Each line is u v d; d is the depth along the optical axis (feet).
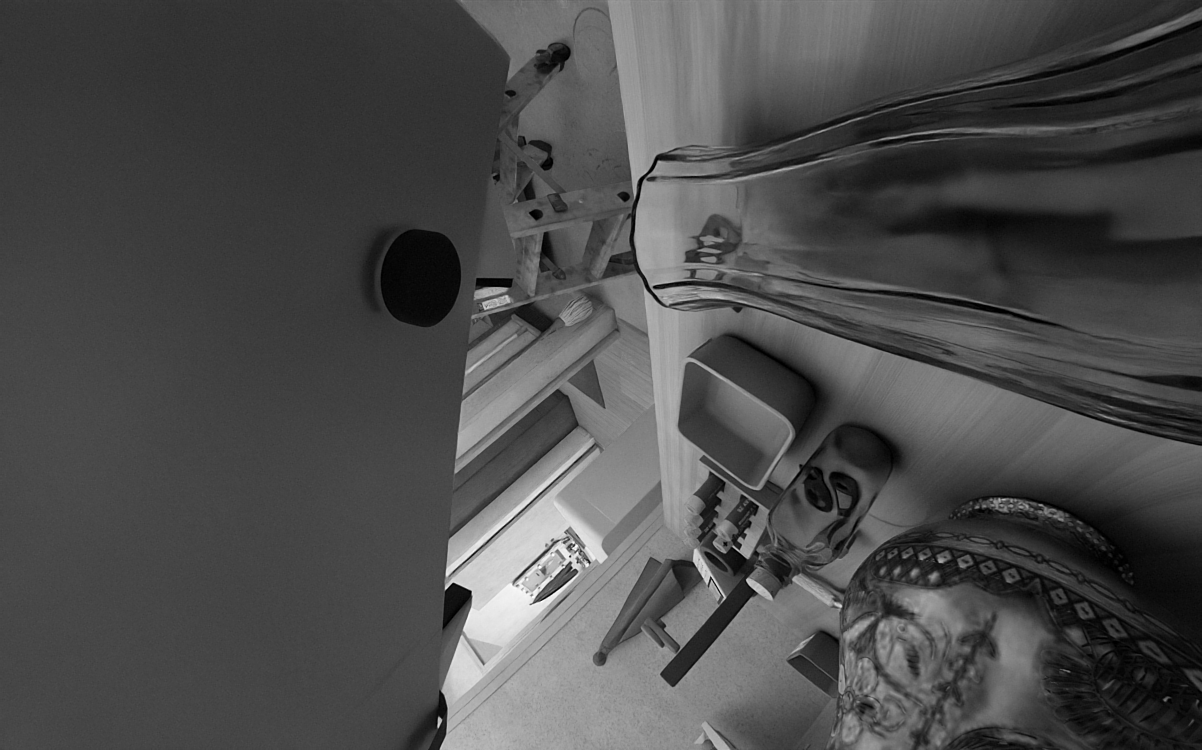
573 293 7.355
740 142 0.514
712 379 0.899
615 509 5.532
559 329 6.900
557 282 4.713
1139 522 0.355
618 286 6.359
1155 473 0.321
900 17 0.289
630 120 0.623
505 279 0.258
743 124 0.493
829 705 3.111
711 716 3.356
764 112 0.461
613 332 7.257
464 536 11.890
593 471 6.280
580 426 13.430
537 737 3.511
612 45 3.537
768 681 3.428
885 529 0.787
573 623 4.117
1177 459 0.302
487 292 4.534
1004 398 0.439
